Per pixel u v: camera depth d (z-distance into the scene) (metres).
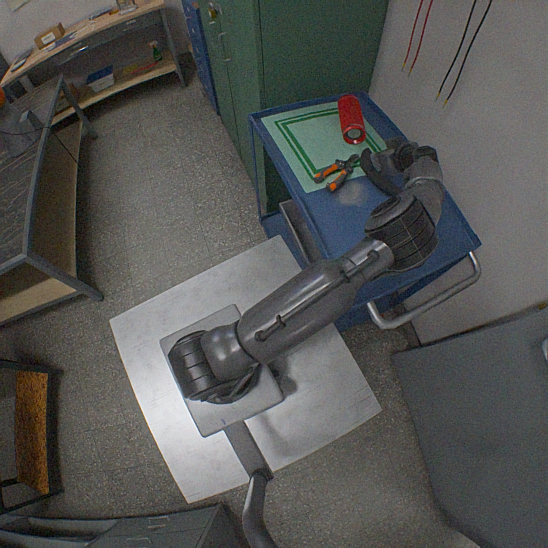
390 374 1.311
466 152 0.643
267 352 0.303
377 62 0.819
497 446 0.574
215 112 2.103
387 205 0.279
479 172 0.624
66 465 1.197
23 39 1.480
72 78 2.118
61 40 1.480
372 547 0.942
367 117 0.874
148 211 1.780
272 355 0.306
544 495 0.330
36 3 1.256
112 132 2.145
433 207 0.280
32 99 1.411
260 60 0.730
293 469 1.175
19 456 1.085
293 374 0.651
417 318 1.236
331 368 0.649
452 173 0.736
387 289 0.649
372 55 0.793
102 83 2.053
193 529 0.823
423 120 0.759
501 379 0.567
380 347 1.368
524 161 0.458
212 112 2.106
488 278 0.716
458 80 0.543
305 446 0.583
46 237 1.508
